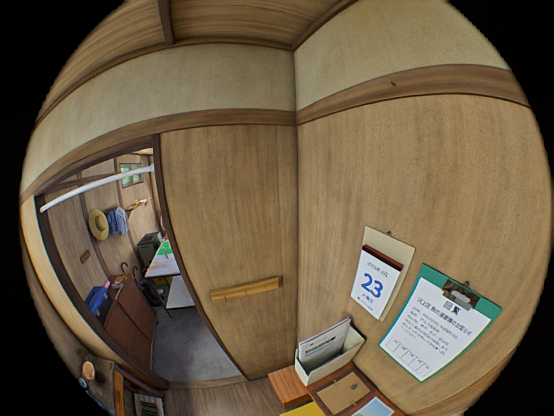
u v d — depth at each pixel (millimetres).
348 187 402
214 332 682
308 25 298
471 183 132
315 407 463
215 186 520
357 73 269
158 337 1292
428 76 130
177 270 1605
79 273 563
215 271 603
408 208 255
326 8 197
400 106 214
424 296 218
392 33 134
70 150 180
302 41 379
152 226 2890
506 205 73
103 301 664
